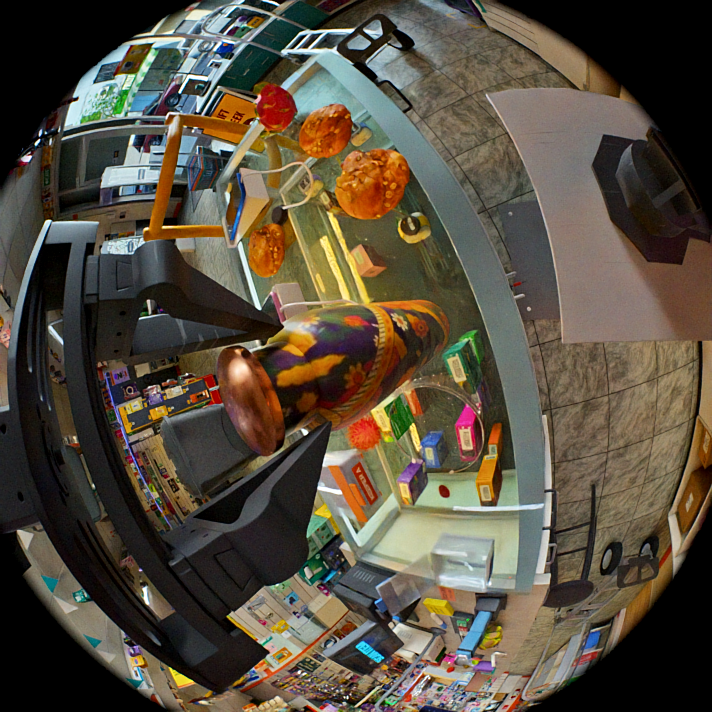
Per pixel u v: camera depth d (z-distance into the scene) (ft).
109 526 6.245
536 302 2.761
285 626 4.078
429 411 2.630
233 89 2.597
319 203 2.681
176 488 14.985
